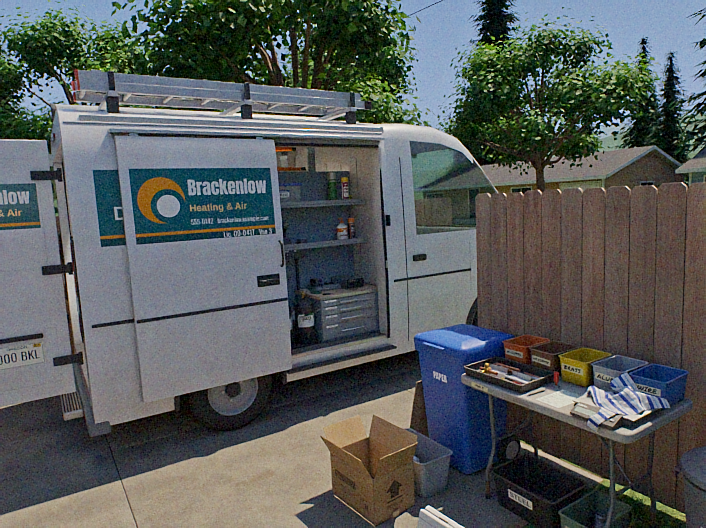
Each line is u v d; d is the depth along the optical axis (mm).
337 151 5345
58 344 3490
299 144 4157
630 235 2760
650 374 2549
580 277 3045
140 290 3480
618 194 2792
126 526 2860
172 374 3639
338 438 3123
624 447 2916
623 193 2768
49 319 3449
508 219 3462
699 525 2078
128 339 3526
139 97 3996
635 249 2745
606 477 3032
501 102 20022
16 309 3341
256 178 3906
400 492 2852
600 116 18661
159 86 3695
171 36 9256
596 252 2941
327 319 4558
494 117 21009
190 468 3488
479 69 20799
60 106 4483
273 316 4030
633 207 2730
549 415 2440
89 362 3403
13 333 3341
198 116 3866
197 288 3691
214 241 3744
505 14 44816
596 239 2932
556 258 3174
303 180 4899
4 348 3315
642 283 2732
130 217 3429
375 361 5668
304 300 4511
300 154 6065
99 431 3494
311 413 4328
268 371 4055
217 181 3744
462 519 2786
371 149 4821
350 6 9654
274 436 3924
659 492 2765
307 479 3279
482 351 3097
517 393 2635
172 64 9128
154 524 2869
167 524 2864
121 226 3466
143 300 3494
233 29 9575
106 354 3456
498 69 20051
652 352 2724
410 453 2834
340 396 4682
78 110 3444
